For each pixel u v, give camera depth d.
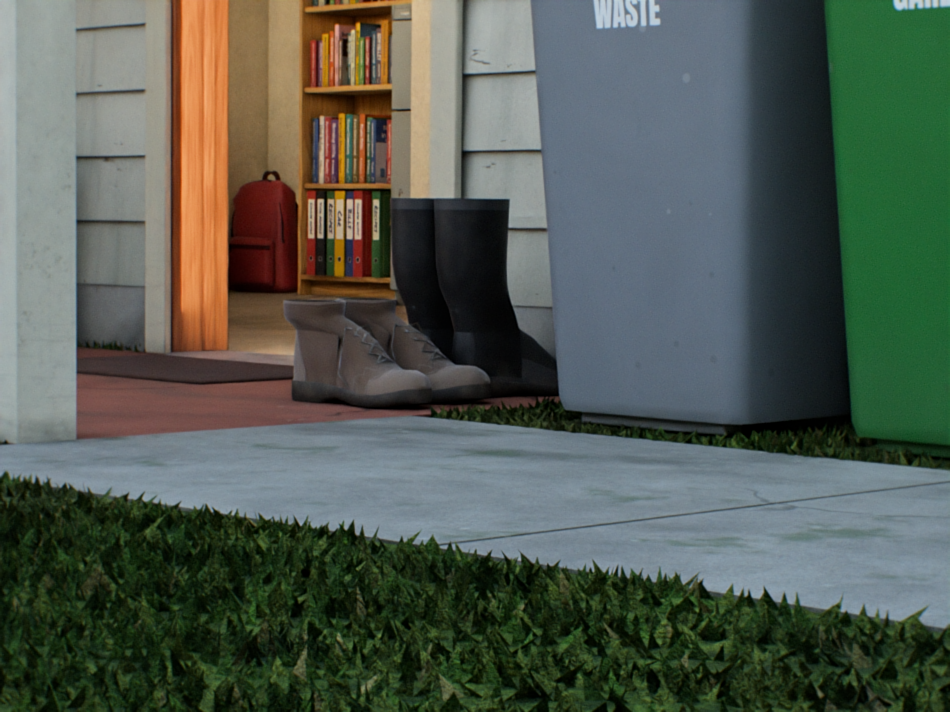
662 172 3.605
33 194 3.389
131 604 2.067
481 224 4.227
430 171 4.779
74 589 2.057
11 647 1.840
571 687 1.727
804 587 2.169
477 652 1.770
